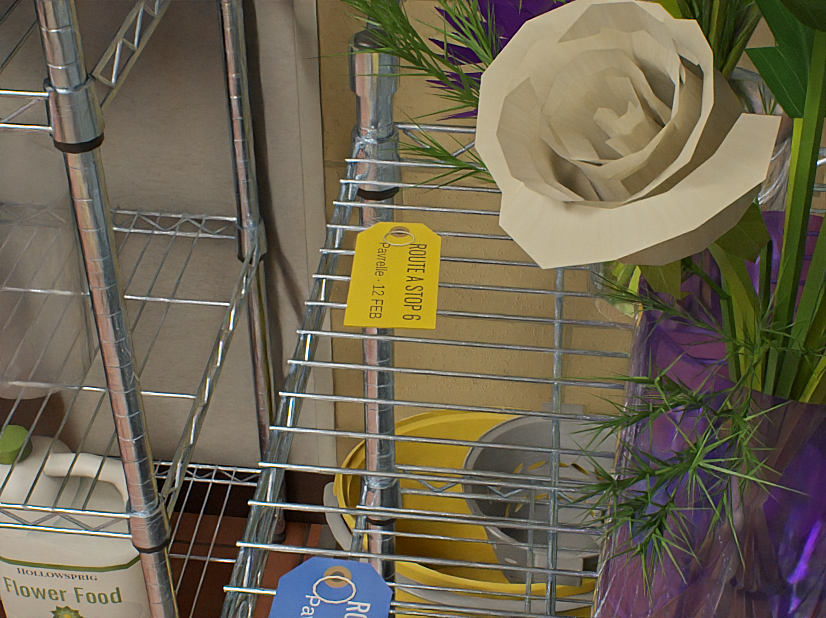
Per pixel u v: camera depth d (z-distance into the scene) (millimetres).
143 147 1404
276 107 1354
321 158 1385
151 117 1379
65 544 1307
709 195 252
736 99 281
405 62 1308
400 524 1608
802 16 348
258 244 1413
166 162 1412
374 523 1082
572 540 1526
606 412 1573
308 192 1414
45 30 800
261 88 1342
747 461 270
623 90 271
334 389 1598
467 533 1658
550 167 278
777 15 371
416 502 1603
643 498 261
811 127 364
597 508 1079
